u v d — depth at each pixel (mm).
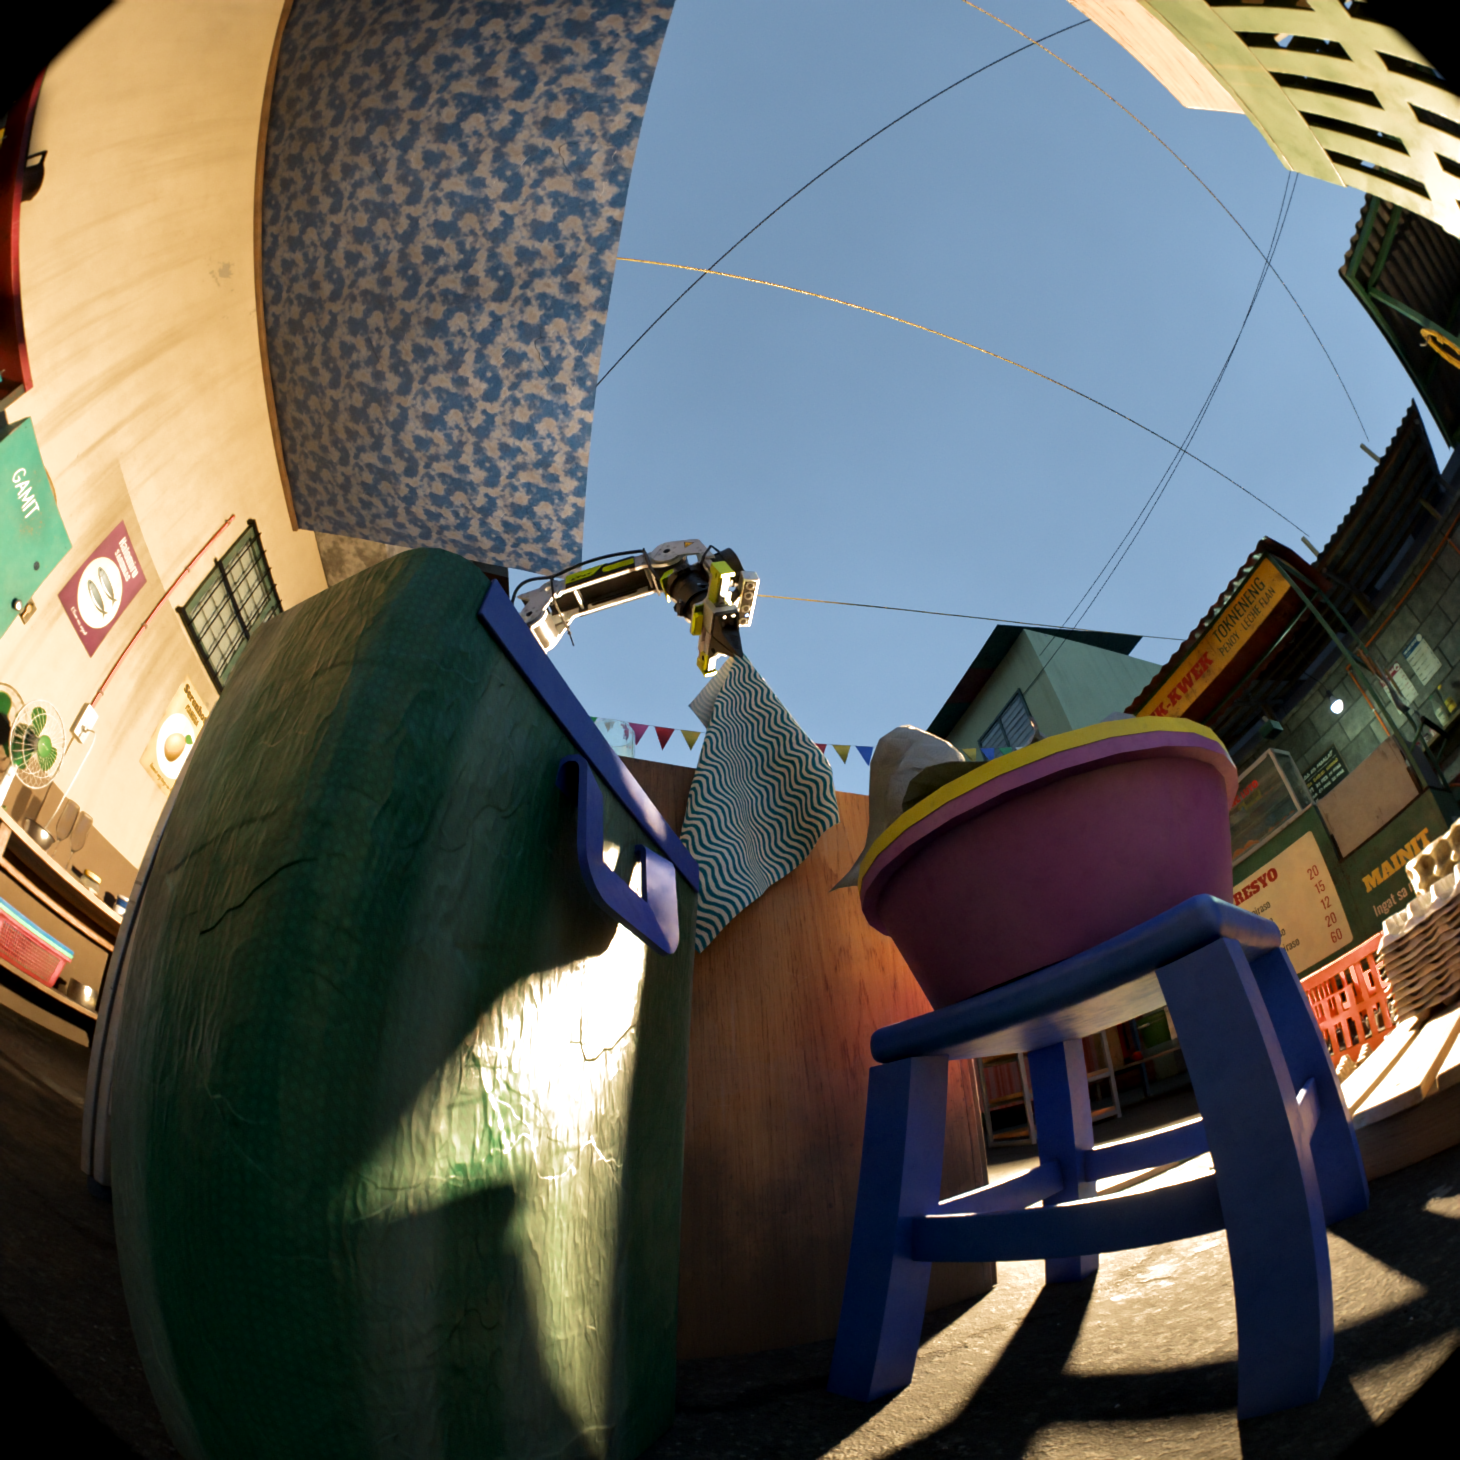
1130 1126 1419
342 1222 92
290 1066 106
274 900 128
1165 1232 161
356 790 156
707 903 523
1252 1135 148
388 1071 132
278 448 2171
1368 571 2431
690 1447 147
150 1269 53
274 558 2427
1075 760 318
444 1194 131
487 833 209
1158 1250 314
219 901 131
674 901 337
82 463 943
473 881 195
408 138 1114
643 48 973
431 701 191
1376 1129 196
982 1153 486
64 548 855
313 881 136
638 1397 162
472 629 219
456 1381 88
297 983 119
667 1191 274
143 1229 62
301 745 161
